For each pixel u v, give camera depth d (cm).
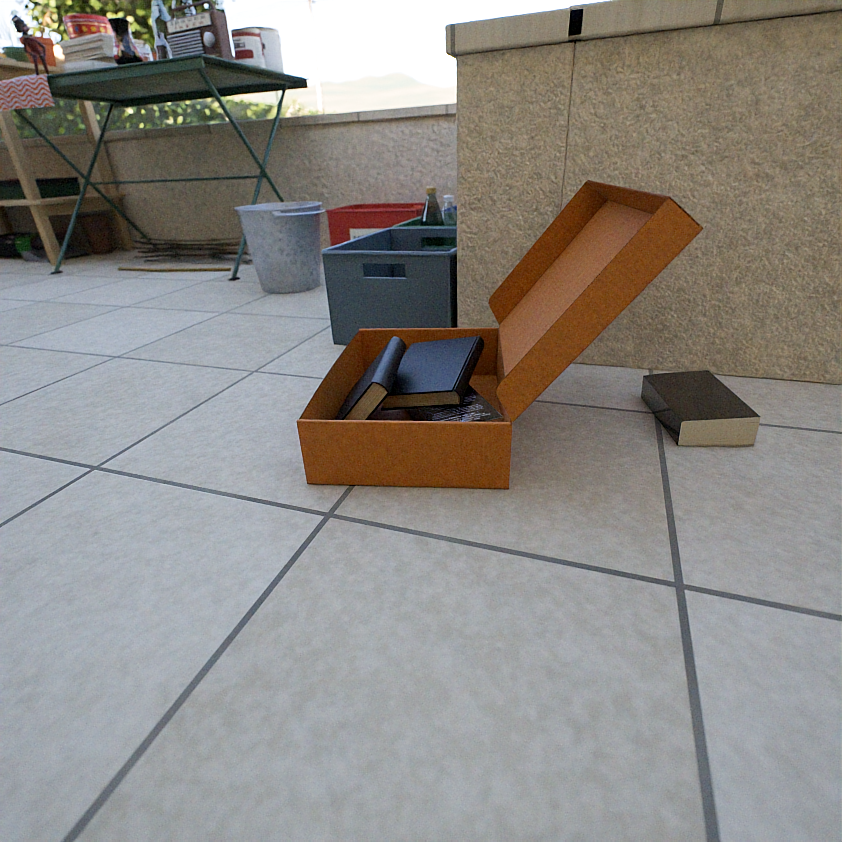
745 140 79.4
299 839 33.0
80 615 50.6
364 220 206.7
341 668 44.0
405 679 42.8
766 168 80.1
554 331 55.0
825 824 32.5
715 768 35.7
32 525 64.1
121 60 177.7
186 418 89.9
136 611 50.8
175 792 35.8
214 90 174.9
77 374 112.3
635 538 57.1
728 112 78.6
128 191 277.2
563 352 56.4
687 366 97.6
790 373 92.1
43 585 54.6
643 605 48.7
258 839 33.1
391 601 50.5
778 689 40.6
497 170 93.2
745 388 90.8
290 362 113.1
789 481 65.4
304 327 137.0
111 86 208.1
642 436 77.2
